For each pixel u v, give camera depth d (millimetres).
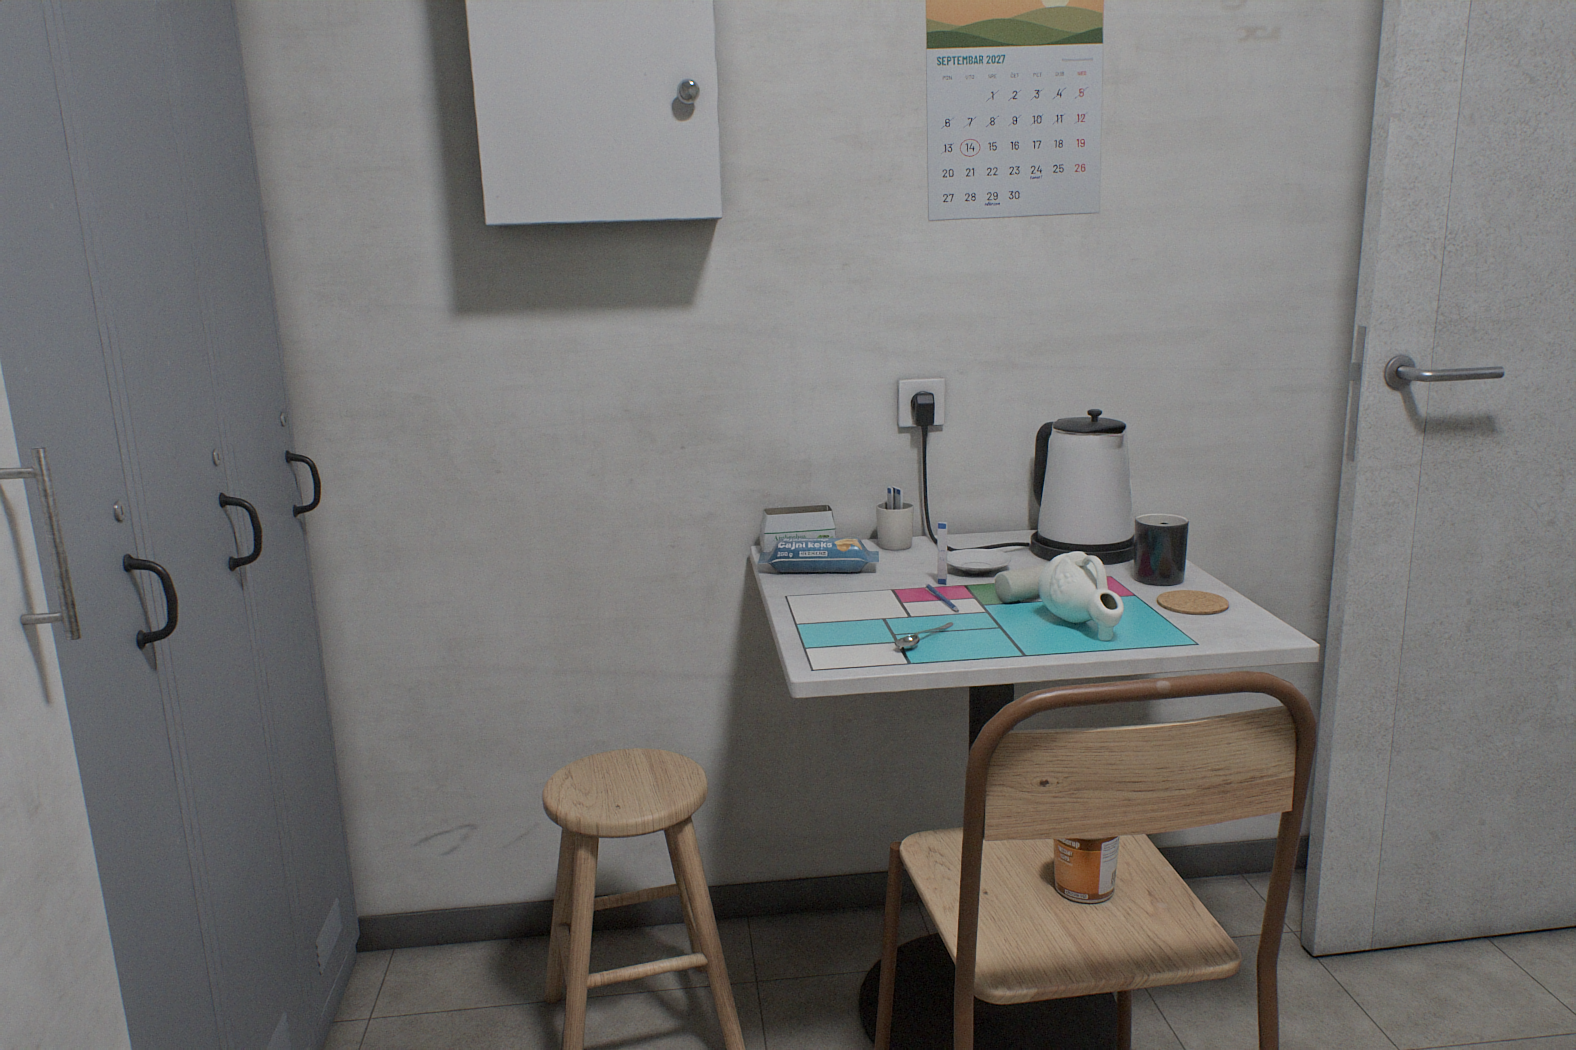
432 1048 1992
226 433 1685
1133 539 2020
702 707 2225
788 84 1974
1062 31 2001
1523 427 1958
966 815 1255
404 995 2130
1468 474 1964
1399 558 1983
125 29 1432
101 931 1161
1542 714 2100
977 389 2136
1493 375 1849
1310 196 2118
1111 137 2054
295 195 1931
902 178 2031
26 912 1032
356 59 1893
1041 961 1418
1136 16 2010
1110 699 1221
